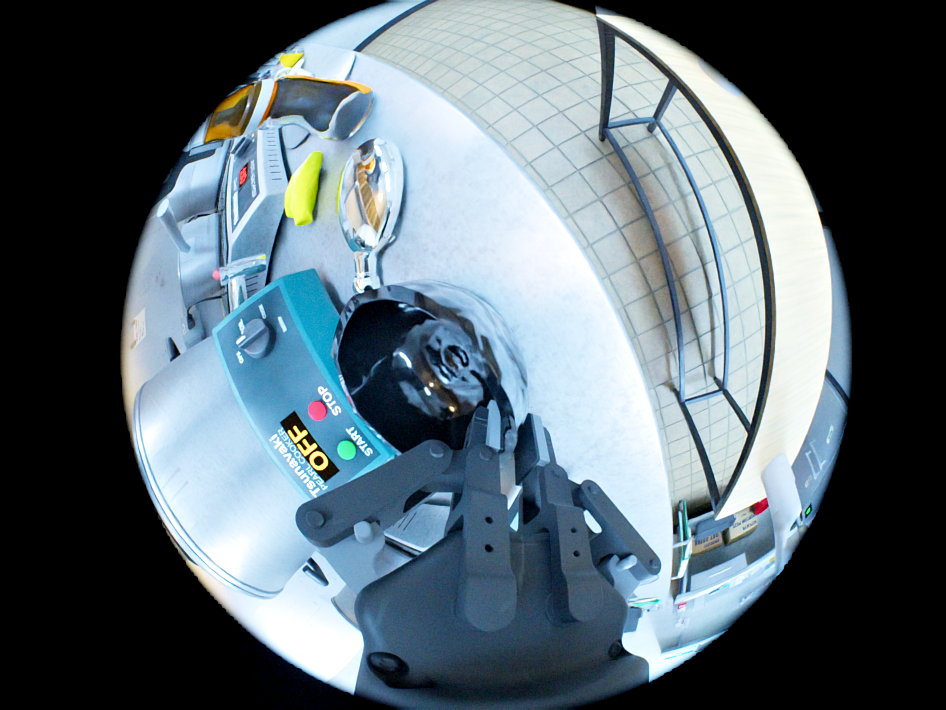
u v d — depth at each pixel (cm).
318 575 14.2
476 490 6.2
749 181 8.0
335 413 16.6
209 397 9.1
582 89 45.9
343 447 16.0
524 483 9.5
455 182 12.7
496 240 13.6
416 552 24.0
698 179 46.8
